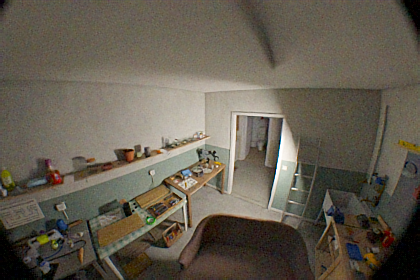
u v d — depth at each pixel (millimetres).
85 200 1072
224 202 2468
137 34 428
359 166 1170
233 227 1221
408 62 263
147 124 1792
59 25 251
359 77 718
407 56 233
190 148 2634
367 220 653
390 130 773
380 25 184
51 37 290
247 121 4609
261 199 2457
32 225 561
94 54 532
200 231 1217
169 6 295
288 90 1812
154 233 1612
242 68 949
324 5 215
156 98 1884
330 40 369
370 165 1051
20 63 363
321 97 1503
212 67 949
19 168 574
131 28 380
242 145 4583
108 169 1188
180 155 2403
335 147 1412
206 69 1007
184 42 536
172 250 1368
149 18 340
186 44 557
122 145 1493
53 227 725
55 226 745
